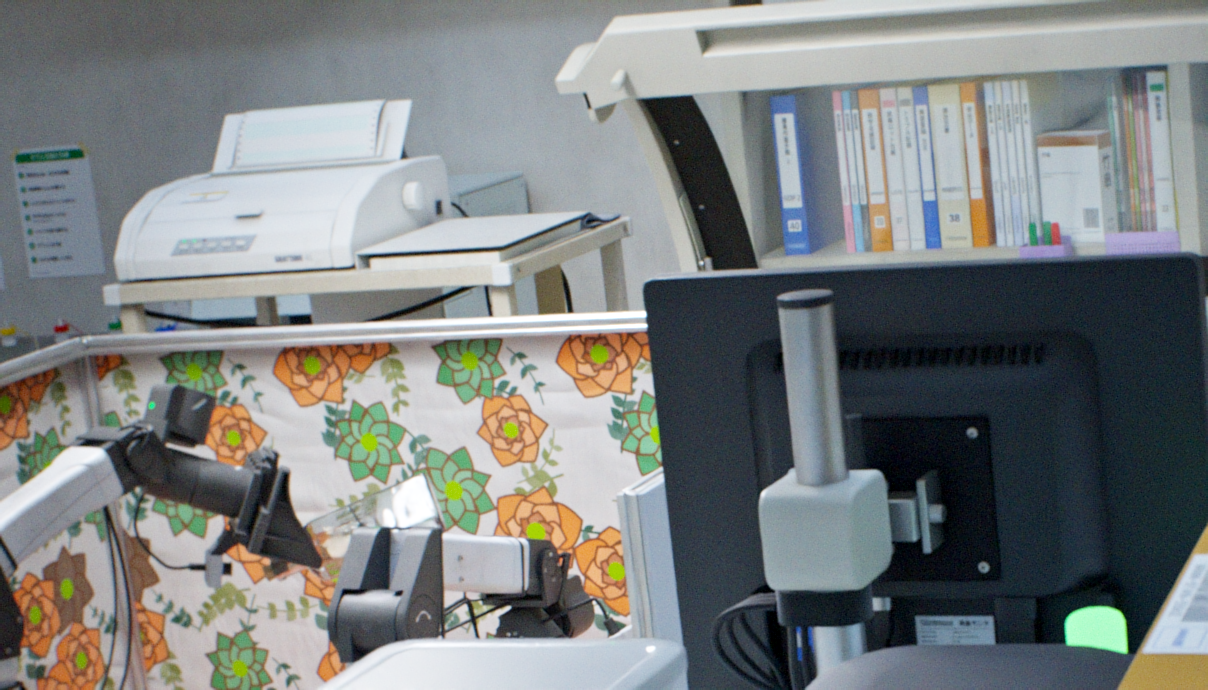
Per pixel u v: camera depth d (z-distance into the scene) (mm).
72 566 3636
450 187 5688
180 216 4322
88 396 3652
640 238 5889
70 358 3595
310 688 3686
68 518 2904
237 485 3040
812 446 1752
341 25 5970
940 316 1853
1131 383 1824
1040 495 1835
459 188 5652
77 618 3647
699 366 1920
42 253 6379
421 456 3531
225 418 3610
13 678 2859
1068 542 1840
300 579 3643
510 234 4178
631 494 2413
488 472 3507
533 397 3456
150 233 4314
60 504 2894
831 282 1871
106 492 2932
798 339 1734
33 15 6209
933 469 1849
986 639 1909
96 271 6344
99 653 3694
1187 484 1832
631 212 5878
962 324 1850
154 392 3022
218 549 3063
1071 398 1817
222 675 3726
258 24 6034
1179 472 1831
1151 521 1847
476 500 3524
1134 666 1311
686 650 1986
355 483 3574
